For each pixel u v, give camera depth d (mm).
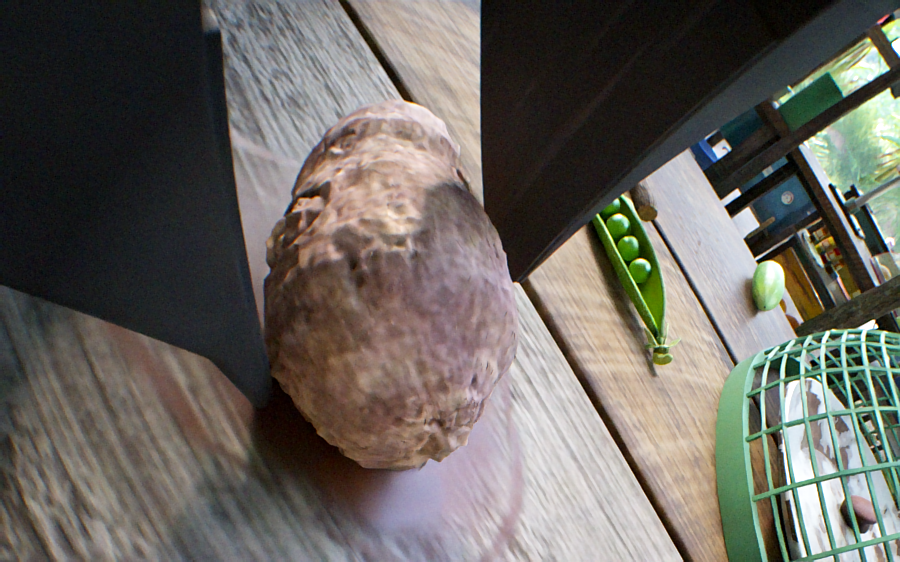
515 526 115
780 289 279
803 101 1083
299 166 92
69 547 53
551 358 139
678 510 165
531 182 80
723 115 62
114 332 60
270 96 88
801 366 190
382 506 91
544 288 145
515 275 98
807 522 237
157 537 62
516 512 115
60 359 54
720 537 180
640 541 146
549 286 147
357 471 89
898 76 894
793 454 245
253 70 85
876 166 10064
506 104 72
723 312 246
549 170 76
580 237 168
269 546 75
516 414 124
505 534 112
